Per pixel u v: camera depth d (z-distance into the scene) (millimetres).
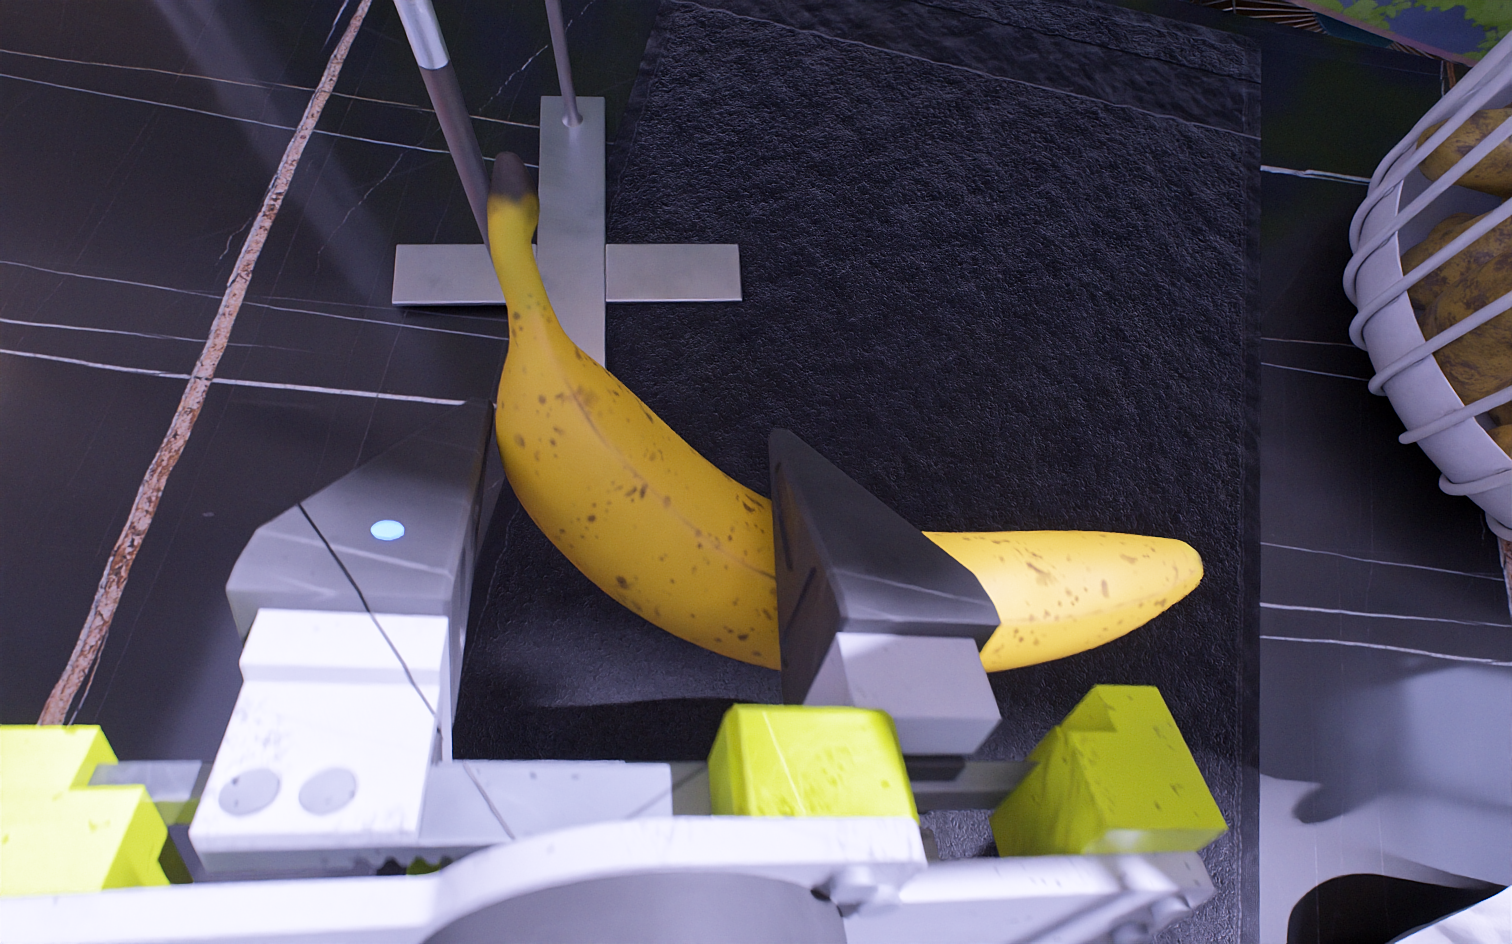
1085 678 348
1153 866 122
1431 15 473
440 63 157
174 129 390
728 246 392
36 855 97
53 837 99
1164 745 128
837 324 389
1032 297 405
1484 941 289
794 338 384
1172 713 347
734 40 436
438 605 112
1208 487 382
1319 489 392
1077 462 379
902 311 395
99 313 358
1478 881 342
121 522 332
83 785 106
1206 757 343
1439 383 354
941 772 133
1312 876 336
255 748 100
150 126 389
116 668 315
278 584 107
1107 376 395
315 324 367
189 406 350
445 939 94
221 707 315
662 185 403
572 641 332
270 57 408
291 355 361
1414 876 340
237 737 100
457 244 378
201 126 392
